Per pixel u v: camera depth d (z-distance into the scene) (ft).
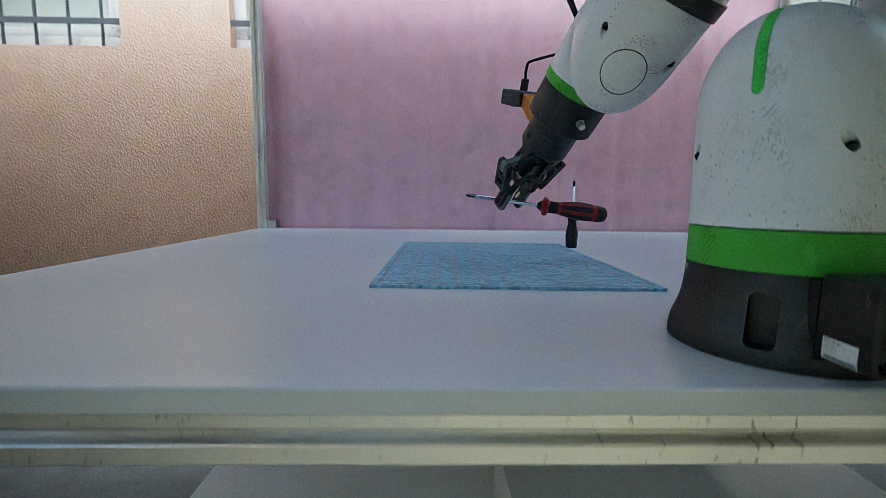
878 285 0.833
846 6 0.949
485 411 0.895
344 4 4.830
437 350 1.103
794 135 0.964
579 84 1.510
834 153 0.935
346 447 0.932
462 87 4.953
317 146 5.008
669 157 5.115
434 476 3.856
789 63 0.959
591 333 1.258
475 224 5.155
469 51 4.911
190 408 0.879
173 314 1.399
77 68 5.416
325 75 4.907
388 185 5.056
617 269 2.315
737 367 1.016
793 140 0.965
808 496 3.658
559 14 4.879
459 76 4.942
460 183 5.077
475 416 0.930
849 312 0.883
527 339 1.197
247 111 5.505
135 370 0.955
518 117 5.005
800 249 0.978
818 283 0.953
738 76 1.041
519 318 1.404
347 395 0.884
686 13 1.279
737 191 1.053
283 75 4.893
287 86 4.902
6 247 5.667
